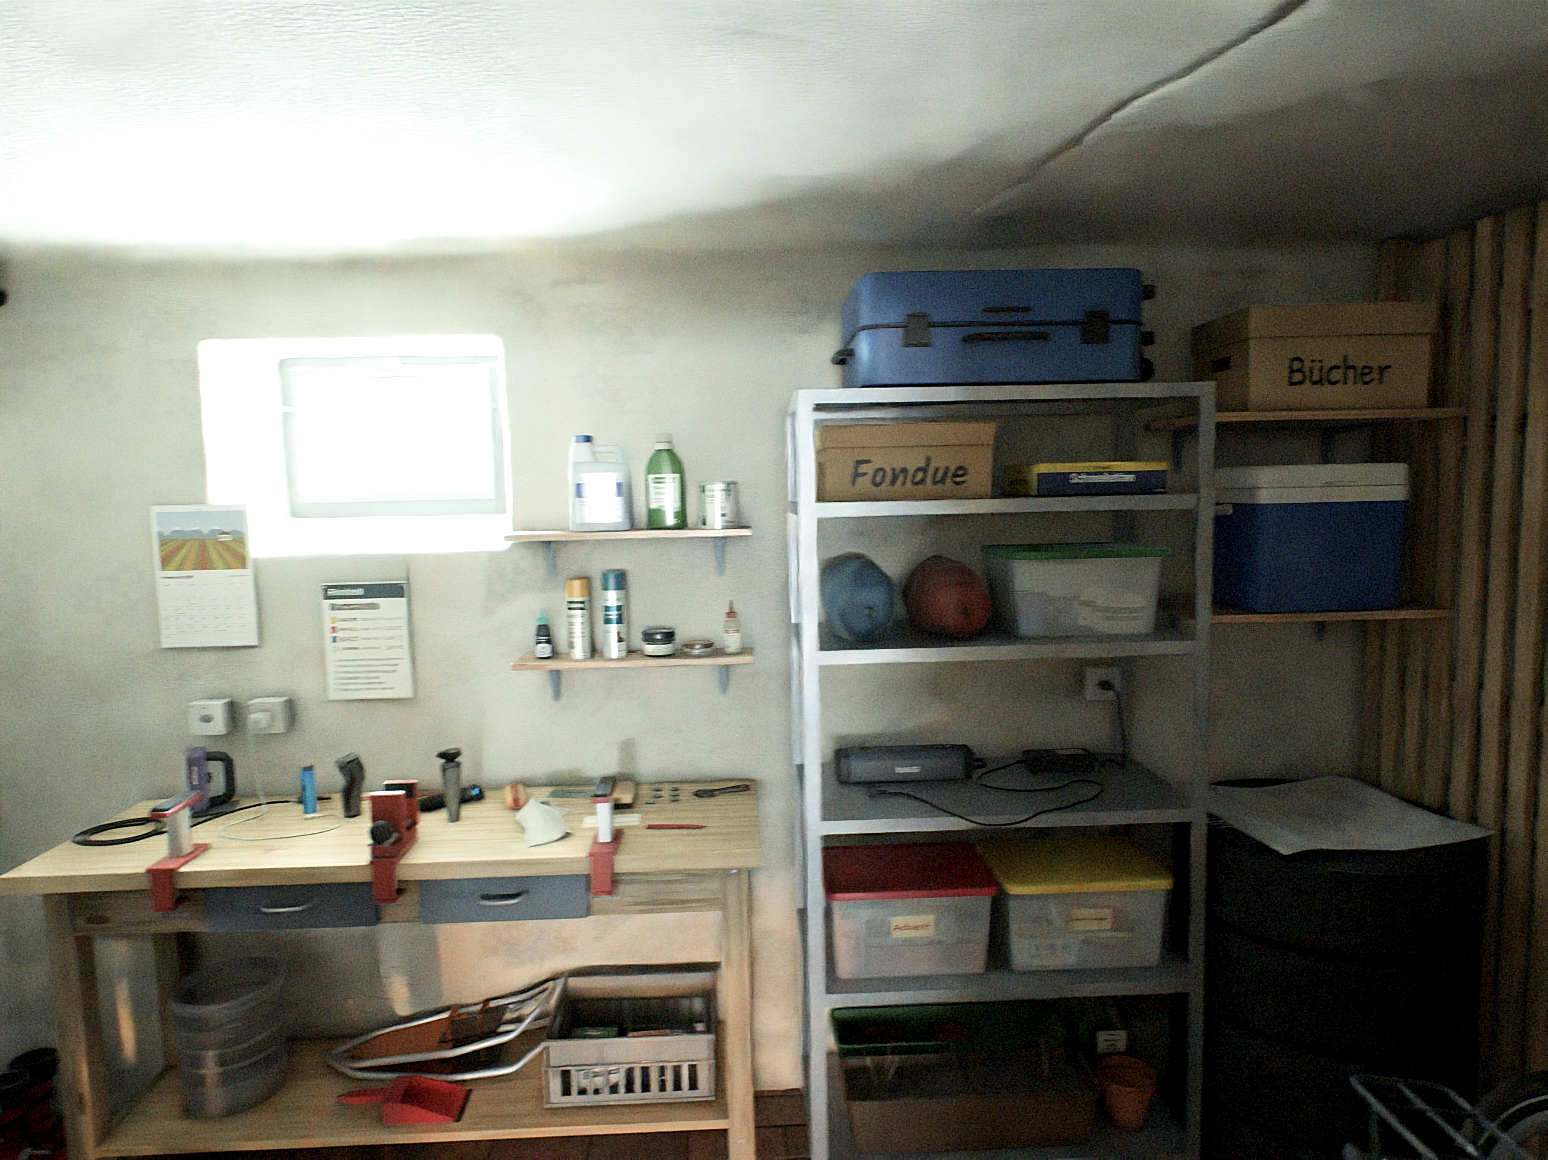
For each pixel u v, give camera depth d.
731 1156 2.191
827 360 2.450
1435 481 2.540
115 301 2.379
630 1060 2.234
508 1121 2.198
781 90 1.443
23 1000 2.538
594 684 2.517
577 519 2.315
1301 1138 2.045
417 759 2.512
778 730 2.545
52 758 2.479
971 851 2.378
